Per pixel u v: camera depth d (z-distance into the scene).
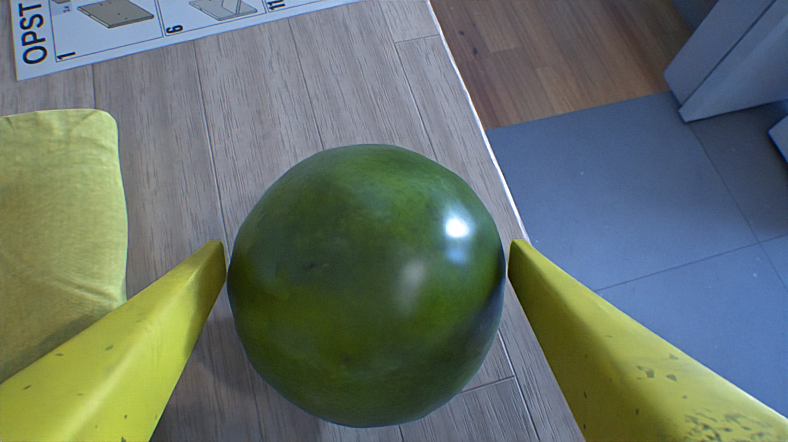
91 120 0.170
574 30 1.468
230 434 0.157
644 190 1.268
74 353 0.077
